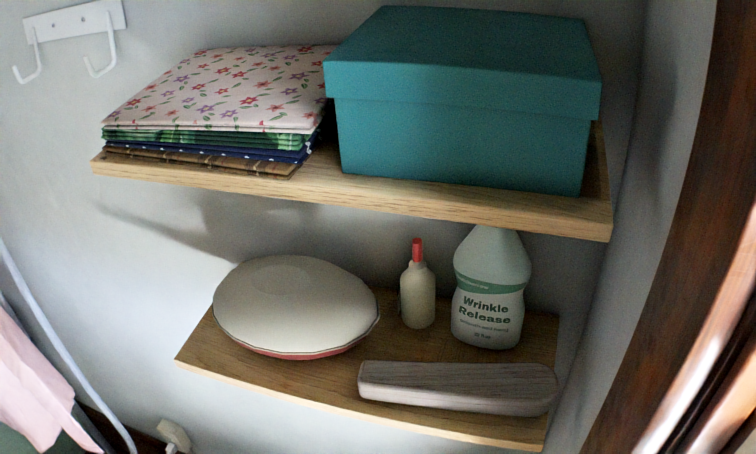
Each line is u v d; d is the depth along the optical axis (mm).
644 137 455
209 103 474
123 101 732
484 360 669
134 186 837
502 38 404
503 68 349
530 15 464
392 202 415
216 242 852
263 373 672
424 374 616
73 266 1077
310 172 444
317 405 637
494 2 502
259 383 659
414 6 496
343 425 1089
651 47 430
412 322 712
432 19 454
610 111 531
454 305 670
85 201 912
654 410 236
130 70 692
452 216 406
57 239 1036
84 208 927
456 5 517
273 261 712
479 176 407
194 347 711
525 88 349
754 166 155
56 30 681
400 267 760
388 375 618
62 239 1027
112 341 1233
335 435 1130
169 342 1116
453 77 359
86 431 1705
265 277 681
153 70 681
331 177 436
